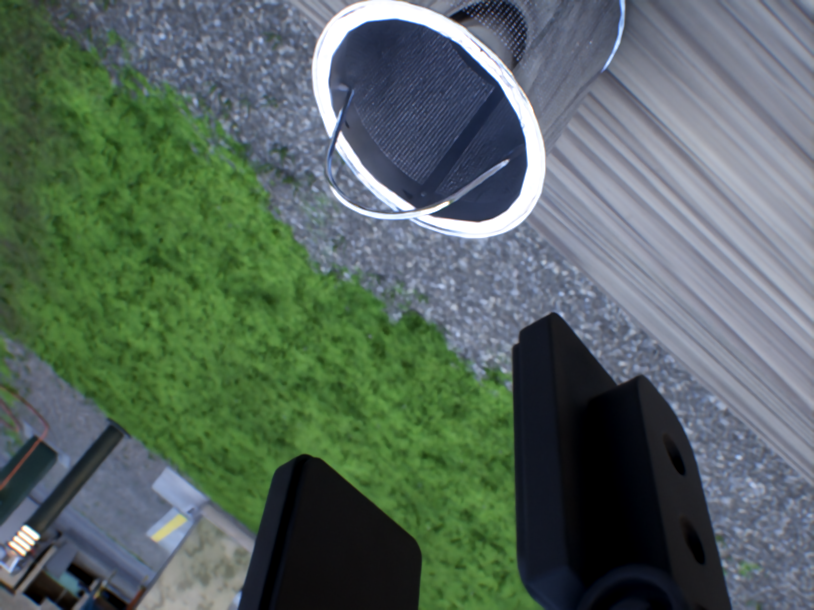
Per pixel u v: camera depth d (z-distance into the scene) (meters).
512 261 1.595
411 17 0.202
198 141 1.910
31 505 9.901
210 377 3.074
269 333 2.484
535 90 0.210
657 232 0.309
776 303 0.302
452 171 0.266
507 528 2.564
